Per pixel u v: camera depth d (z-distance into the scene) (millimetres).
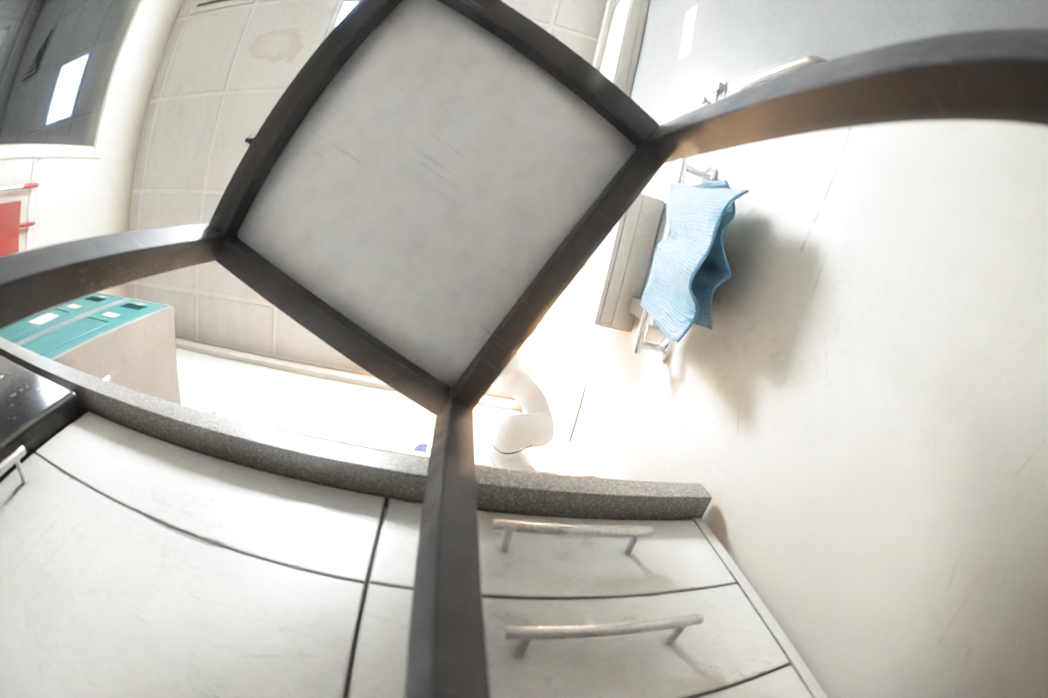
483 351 463
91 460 288
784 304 487
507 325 448
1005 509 136
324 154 384
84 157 970
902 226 289
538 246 456
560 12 1617
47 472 219
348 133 380
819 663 279
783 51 530
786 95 181
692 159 774
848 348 368
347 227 416
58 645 85
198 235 318
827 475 368
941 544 196
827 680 256
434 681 147
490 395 2281
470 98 388
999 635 87
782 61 539
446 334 475
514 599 359
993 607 109
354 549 367
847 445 348
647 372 875
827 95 153
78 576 158
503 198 432
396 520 429
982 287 190
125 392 390
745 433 532
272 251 409
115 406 369
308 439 464
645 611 367
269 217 395
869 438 319
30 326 582
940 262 241
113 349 820
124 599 179
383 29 341
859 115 144
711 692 269
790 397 455
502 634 314
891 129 282
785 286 488
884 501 280
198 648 187
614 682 276
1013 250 148
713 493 575
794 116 193
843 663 249
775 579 399
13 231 577
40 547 142
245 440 418
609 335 1131
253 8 1304
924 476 239
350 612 292
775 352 496
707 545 493
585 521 509
